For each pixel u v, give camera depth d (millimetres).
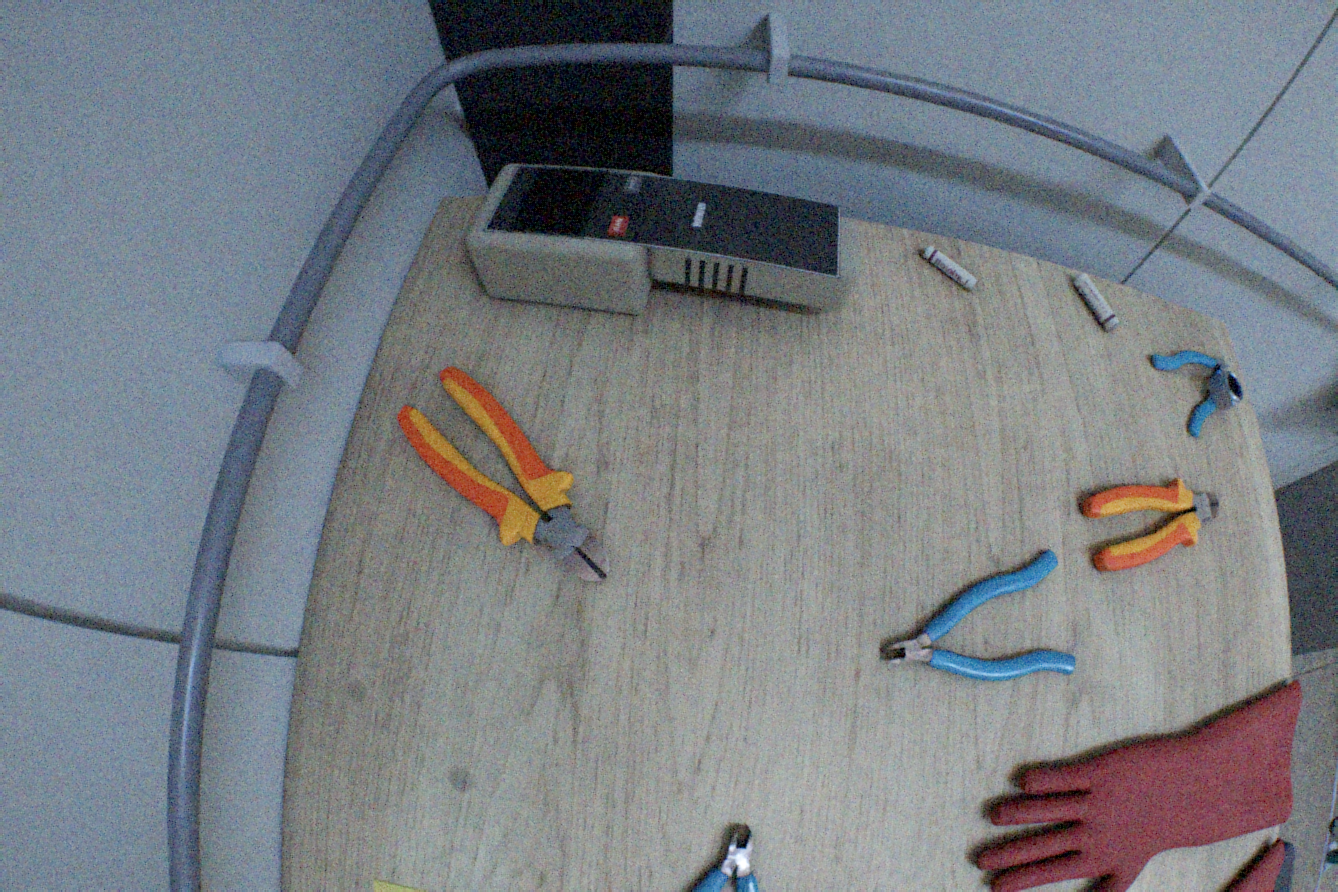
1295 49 139
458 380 310
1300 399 516
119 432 143
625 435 310
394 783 239
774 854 227
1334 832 598
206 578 164
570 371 325
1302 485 760
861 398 317
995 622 267
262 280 218
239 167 181
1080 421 312
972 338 334
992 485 296
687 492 298
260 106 181
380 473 303
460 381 309
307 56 199
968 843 222
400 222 339
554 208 293
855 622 271
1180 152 266
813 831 231
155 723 151
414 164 339
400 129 257
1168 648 252
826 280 287
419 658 265
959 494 295
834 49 311
